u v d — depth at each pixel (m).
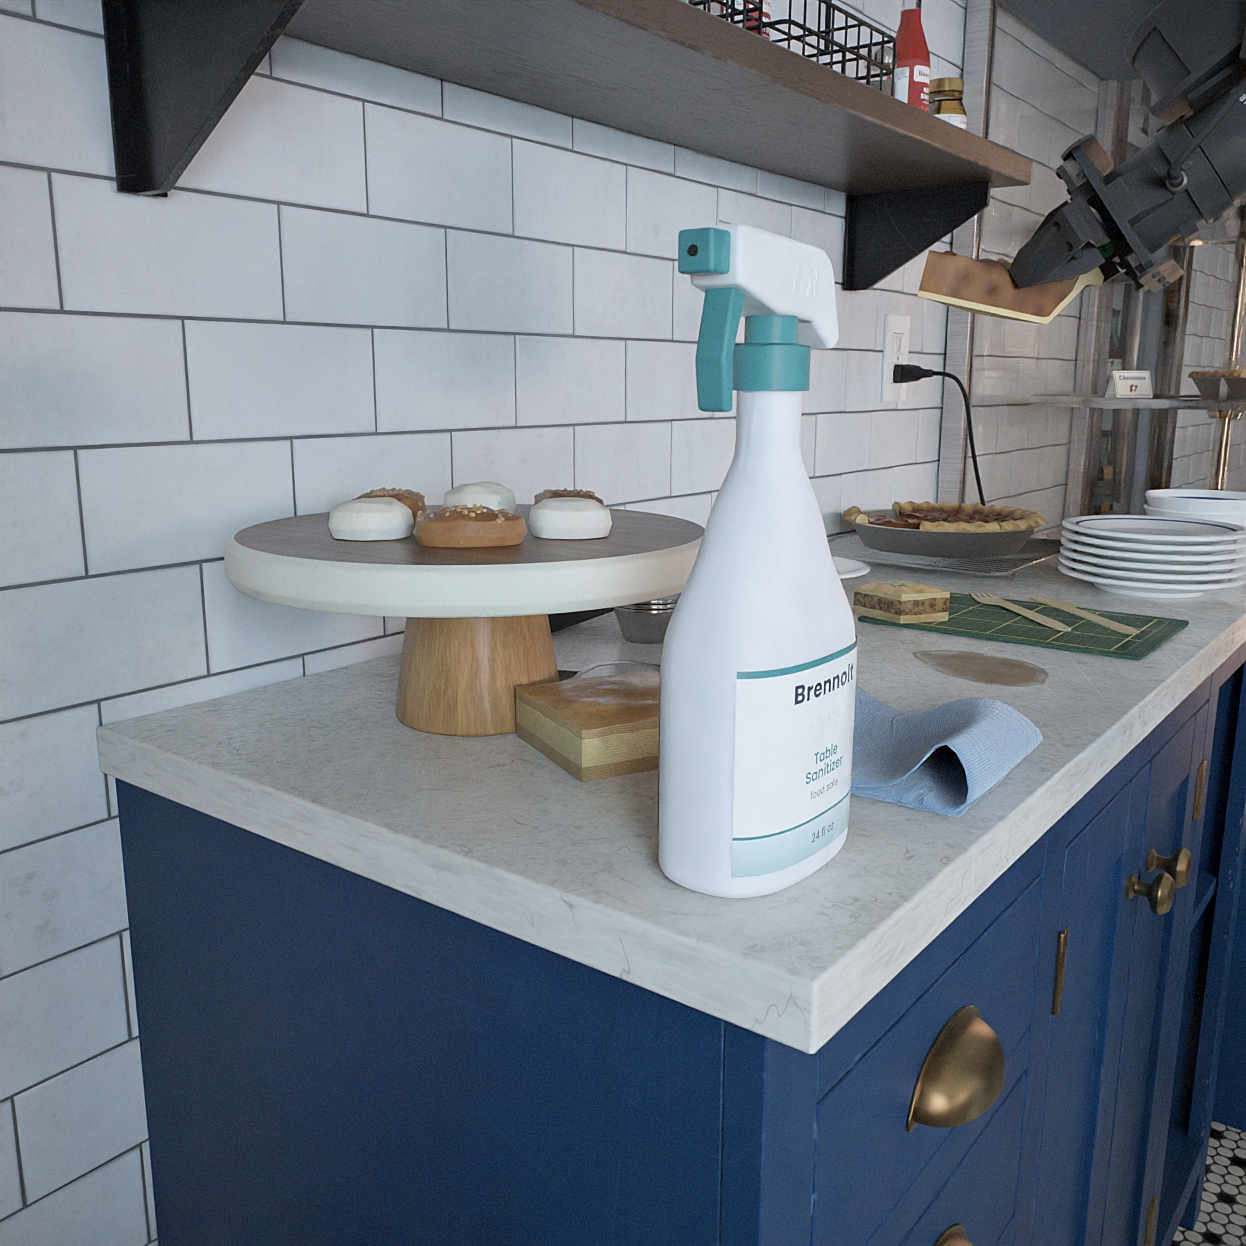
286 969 0.639
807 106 0.940
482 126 0.907
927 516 1.414
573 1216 0.526
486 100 0.906
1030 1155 0.786
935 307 1.644
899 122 1.034
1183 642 0.948
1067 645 0.921
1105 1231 1.037
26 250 0.645
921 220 1.347
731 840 0.465
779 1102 0.457
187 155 0.654
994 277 0.714
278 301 0.779
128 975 0.755
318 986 0.622
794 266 0.457
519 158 0.944
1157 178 0.665
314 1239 0.667
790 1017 0.420
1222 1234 1.521
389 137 0.835
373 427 0.859
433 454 0.910
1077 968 0.824
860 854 0.523
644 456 1.133
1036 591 1.173
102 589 0.706
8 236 0.636
